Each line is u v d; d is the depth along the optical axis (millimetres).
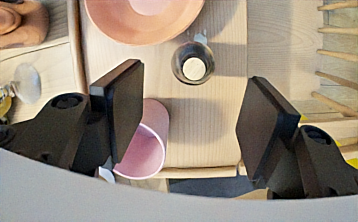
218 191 955
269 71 423
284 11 370
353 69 915
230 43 213
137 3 194
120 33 178
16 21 163
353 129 258
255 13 378
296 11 366
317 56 397
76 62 214
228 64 222
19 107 289
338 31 303
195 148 263
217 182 933
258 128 65
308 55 401
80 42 216
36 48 249
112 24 179
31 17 189
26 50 250
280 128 52
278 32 389
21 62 258
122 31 181
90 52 224
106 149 57
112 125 56
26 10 177
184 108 244
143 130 253
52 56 254
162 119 202
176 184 948
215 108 242
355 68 910
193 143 261
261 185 62
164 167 277
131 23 192
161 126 186
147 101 225
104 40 218
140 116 92
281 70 420
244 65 221
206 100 239
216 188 948
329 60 916
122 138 66
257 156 62
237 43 213
